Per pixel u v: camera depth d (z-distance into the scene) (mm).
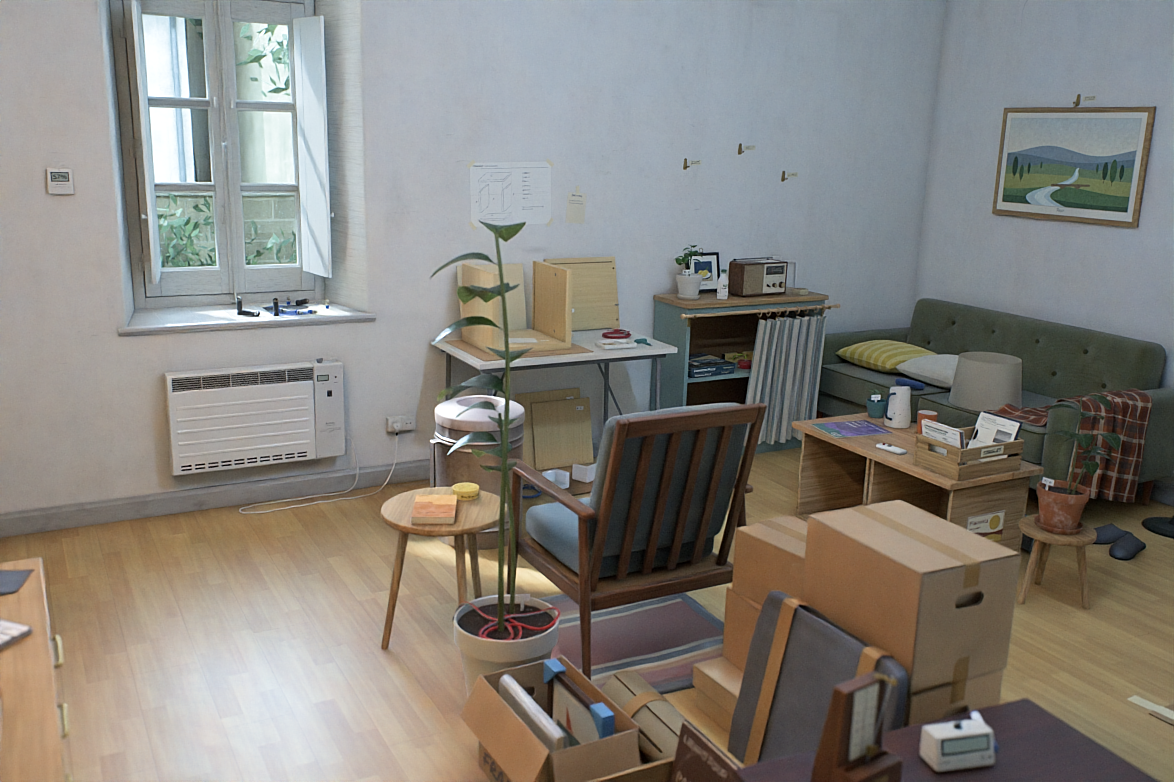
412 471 5189
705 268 5711
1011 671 3537
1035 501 5184
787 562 2989
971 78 6010
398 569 3480
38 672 1900
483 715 2778
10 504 4398
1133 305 5273
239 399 4630
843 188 6074
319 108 4775
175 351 4563
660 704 2982
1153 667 3600
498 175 5072
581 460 5528
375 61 4687
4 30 4029
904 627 2496
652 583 3408
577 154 5244
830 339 6078
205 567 4156
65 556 4228
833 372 5940
